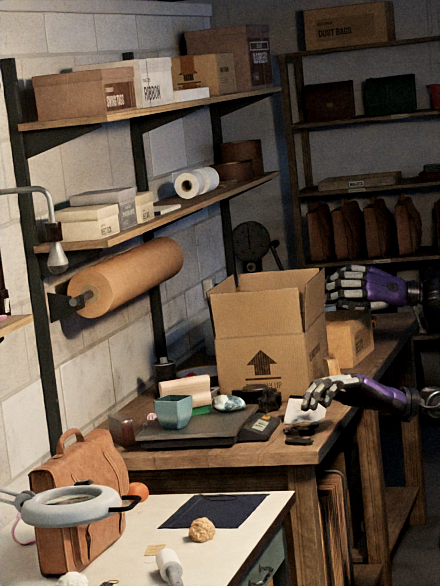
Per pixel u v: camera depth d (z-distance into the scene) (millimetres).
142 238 5310
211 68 5301
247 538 3719
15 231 4235
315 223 7859
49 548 3545
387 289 5200
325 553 4742
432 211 8060
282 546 4043
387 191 8103
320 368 4976
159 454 4319
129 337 5127
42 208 4433
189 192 5331
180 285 5723
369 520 5345
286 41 8077
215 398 4514
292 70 8101
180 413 4334
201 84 5321
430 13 7842
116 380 4981
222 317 4788
